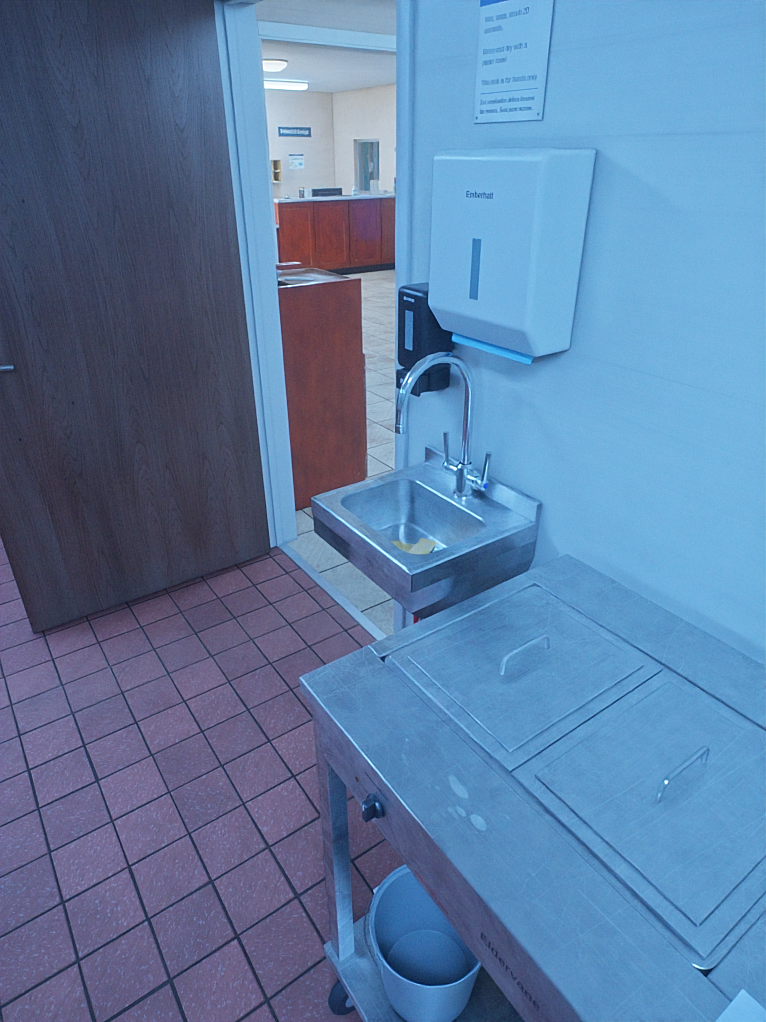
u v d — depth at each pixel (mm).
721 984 612
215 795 1831
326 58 6992
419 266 1539
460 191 1183
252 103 2194
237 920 1532
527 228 1082
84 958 1462
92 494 2360
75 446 2259
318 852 1681
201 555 2731
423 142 1412
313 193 9313
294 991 1401
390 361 5672
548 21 1085
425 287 1448
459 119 1310
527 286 1118
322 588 2701
